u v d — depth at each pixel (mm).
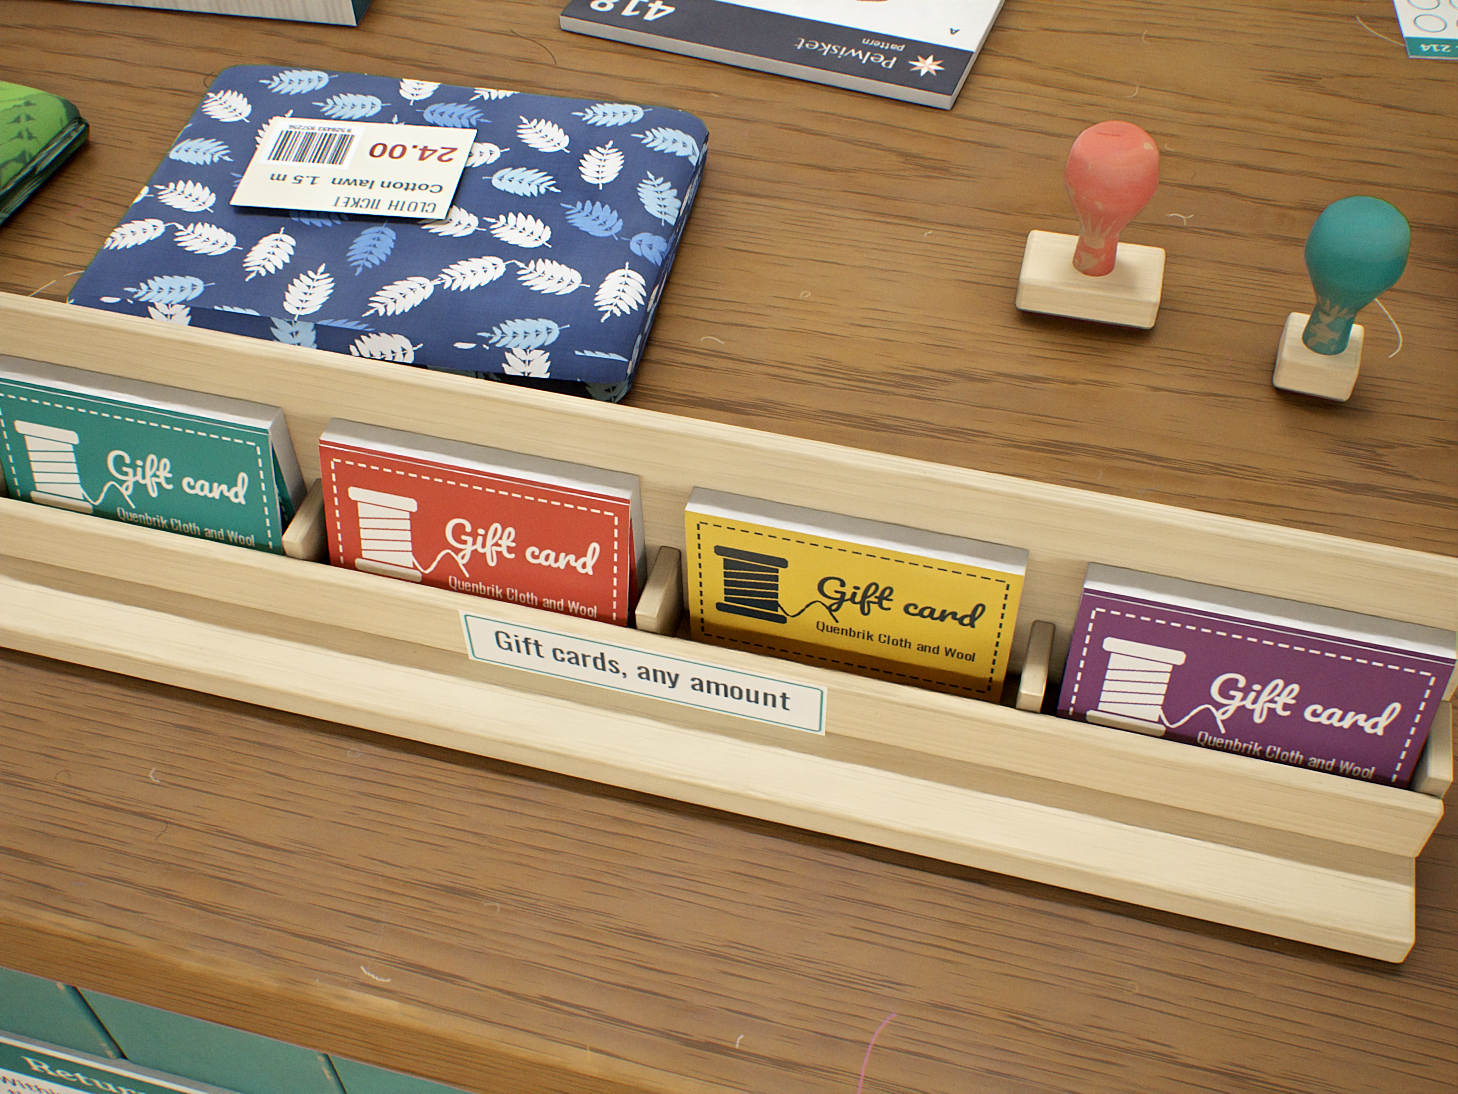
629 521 419
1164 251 550
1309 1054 387
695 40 652
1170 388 531
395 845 427
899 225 587
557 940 409
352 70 654
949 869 420
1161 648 398
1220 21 667
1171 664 400
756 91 641
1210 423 521
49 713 456
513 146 582
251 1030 431
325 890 419
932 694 414
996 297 561
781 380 536
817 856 423
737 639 448
